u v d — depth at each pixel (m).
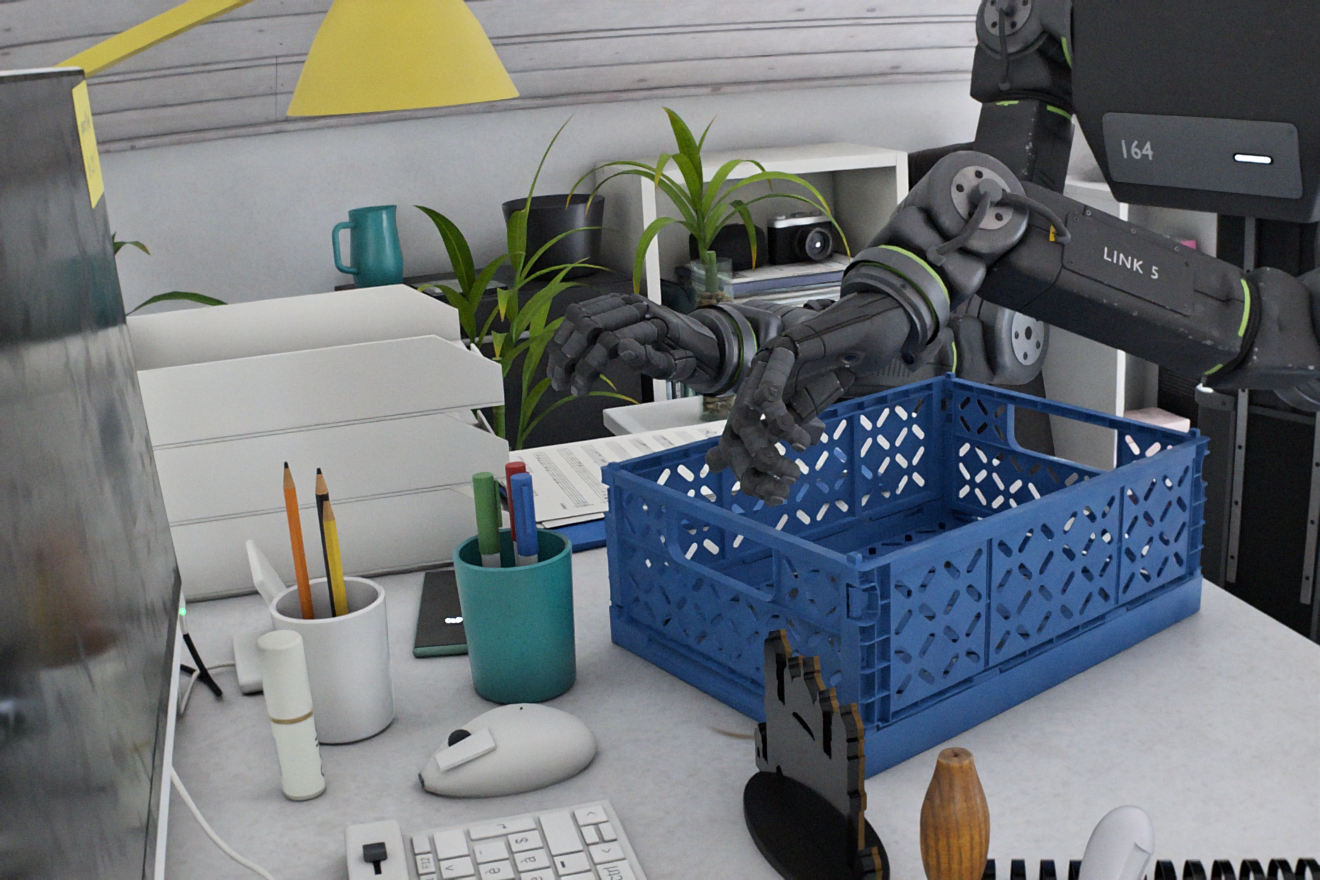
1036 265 0.812
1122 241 0.834
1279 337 0.846
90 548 0.506
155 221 2.317
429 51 0.790
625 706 0.880
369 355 1.066
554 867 0.692
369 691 0.843
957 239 0.785
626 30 2.298
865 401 1.074
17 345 0.433
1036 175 1.254
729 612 0.855
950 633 0.934
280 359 1.047
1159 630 0.929
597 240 2.361
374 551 1.105
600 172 2.503
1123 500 0.874
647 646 0.940
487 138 2.474
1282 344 0.846
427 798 0.781
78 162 0.634
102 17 1.883
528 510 0.865
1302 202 1.091
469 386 1.094
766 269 2.496
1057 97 1.270
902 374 1.133
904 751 0.790
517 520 0.871
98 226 0.676
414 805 0.774
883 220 2.509
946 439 1.122
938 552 0.773
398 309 1.312
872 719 0.771
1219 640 0.910
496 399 1.103
